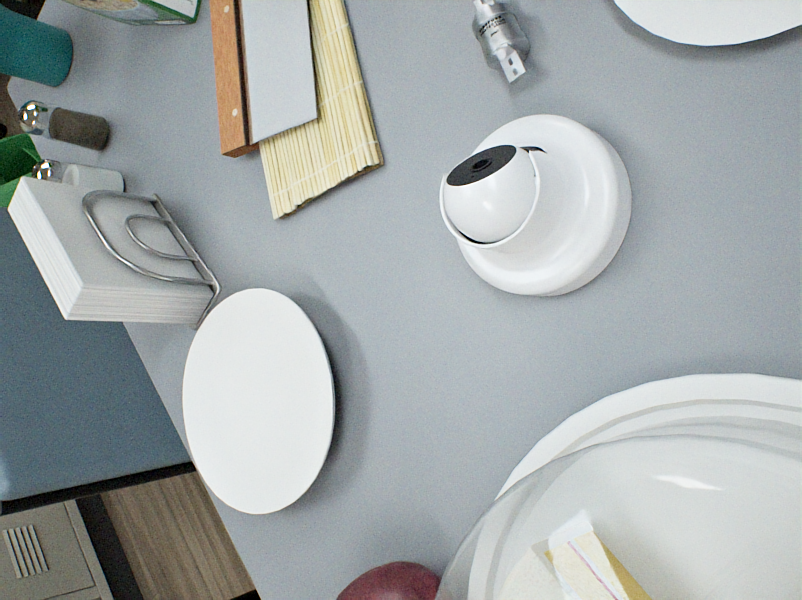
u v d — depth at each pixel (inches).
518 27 18.40
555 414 17.82
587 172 16.45
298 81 23.07
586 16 17.91
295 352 22.59
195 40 27.77
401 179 21.20
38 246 23.99
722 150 15.78
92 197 26.49
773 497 14.40
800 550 14.06
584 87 17.84
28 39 31.87
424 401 20.25
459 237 16.44
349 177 22.31
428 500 19.98
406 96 21.26
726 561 14.86
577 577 14.66
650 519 15.85
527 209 15.47
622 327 16.91
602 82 17.56
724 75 15.84
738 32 15.32
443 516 19.65
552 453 17.13
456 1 20.36
